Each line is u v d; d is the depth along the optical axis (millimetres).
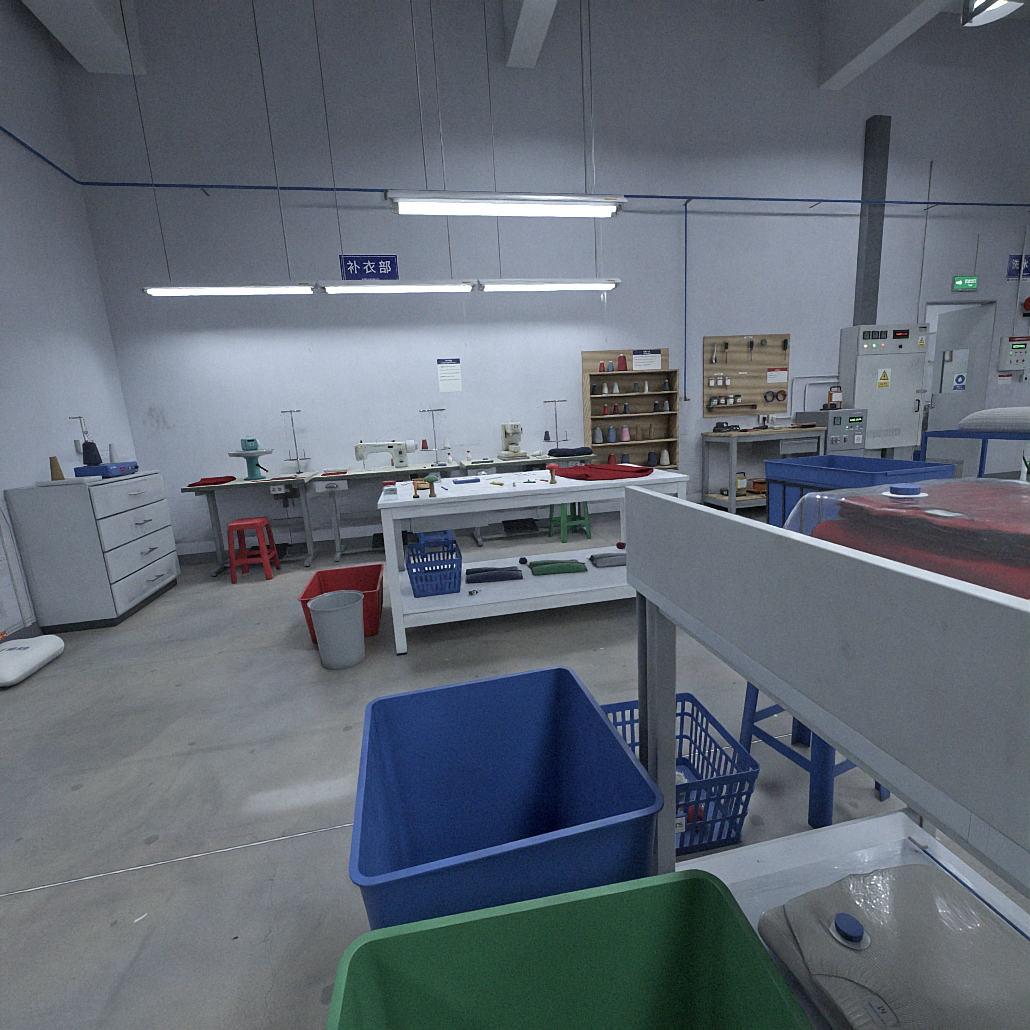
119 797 1632
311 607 2426
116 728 2023
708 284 5007
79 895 1289
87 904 1262
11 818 1569
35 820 1554
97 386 3836
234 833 1458
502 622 2832
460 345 4637
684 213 4835
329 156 4165
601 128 4549
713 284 5017
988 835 347
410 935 527
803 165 4986
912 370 5375
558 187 4565
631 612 2862
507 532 4640
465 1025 549
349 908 1210
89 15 3258
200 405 4298
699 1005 585
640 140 4635
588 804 954
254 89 3982
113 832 1488
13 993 1068
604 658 2352
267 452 4117
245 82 3962
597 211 2663
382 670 2365
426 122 4262
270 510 4560
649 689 960
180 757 1816
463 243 4488
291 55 3991
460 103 4288
